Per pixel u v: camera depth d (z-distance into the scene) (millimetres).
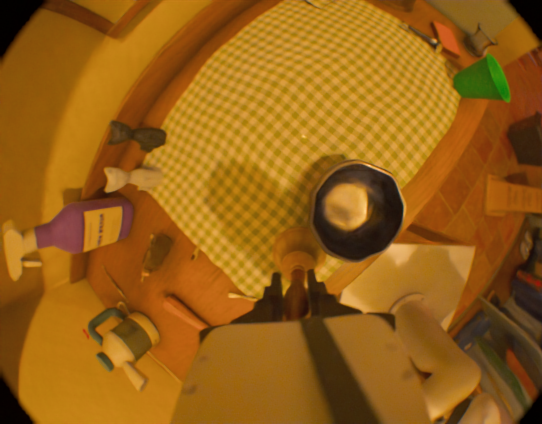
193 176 307
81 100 172
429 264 388
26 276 187
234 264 317
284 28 242
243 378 57
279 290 142
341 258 211
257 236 302
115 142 214
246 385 54
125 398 263
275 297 132
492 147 823
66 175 236
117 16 100
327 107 258
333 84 249
